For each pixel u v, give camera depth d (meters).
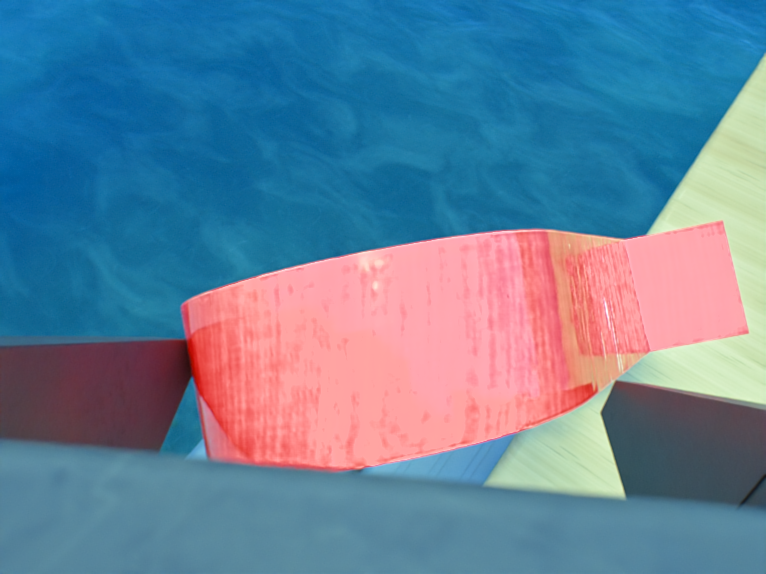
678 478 0.089
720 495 0.078
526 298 0.097
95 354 0.078
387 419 0.088
